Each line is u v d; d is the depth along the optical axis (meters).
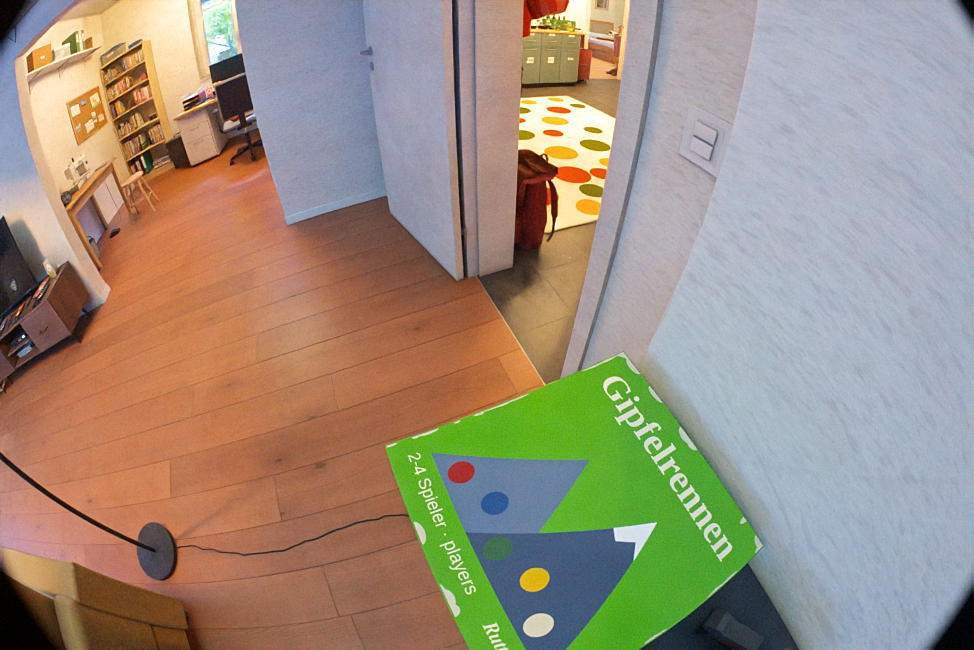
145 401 1.249
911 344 0.132
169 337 1.545
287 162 1.980
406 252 2.014
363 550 0.974
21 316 0.932
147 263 2.032
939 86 0.056
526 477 0.337
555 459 0.350
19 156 0.635
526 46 4.208
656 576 0.257
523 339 1.601
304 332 1.608
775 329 0.261
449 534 0.296
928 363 0.117
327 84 1.773
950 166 0.073
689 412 0.398
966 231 0.073
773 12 0.151
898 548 0.113
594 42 7.500
